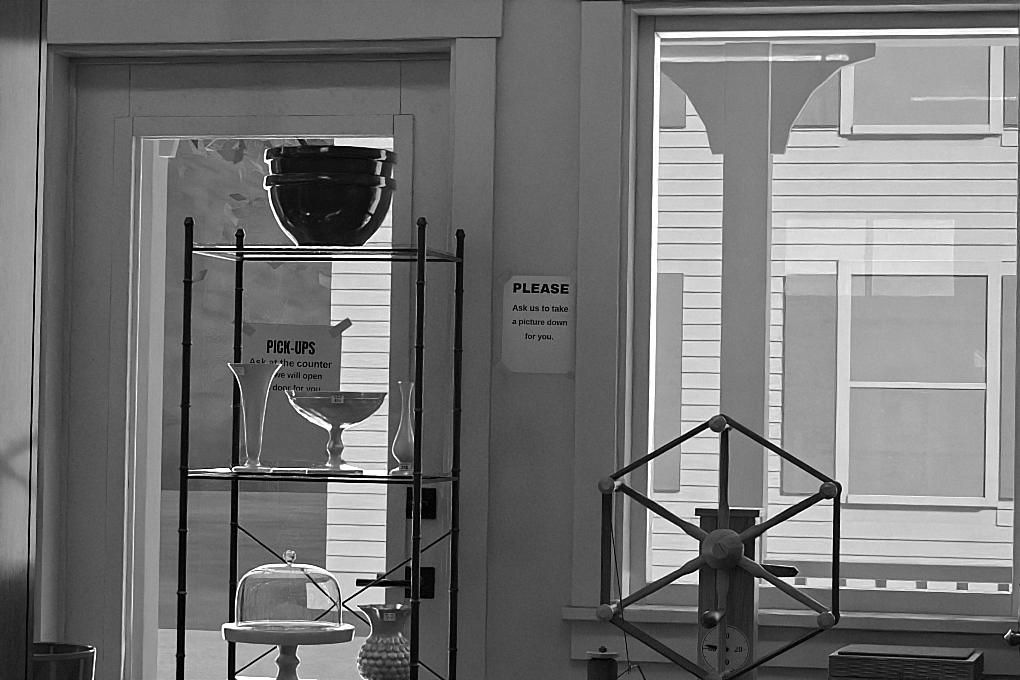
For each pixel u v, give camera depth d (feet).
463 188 16.018
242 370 15.258
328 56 16.595
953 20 15.735
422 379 14.694
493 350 16.007
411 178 16.476
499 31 15.982
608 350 15.791
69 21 16.597
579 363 15.828
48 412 16.685
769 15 15.980
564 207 15.937
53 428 16.773
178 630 14.949
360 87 16.597
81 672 10.554
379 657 15.029
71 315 16.961
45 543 16.658
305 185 15.013
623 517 15.801
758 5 15.716
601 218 15.825
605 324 15.800
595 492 15.782
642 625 15.702
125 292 16.868
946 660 14.480
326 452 16.629
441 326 16.434
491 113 15.994
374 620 15.113
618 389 15.831
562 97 15.961
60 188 16.844
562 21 15.976
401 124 16.500
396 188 15.347
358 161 15.049
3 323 8.969
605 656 14.369
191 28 16.417
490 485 15.985
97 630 16.871
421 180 16.491
